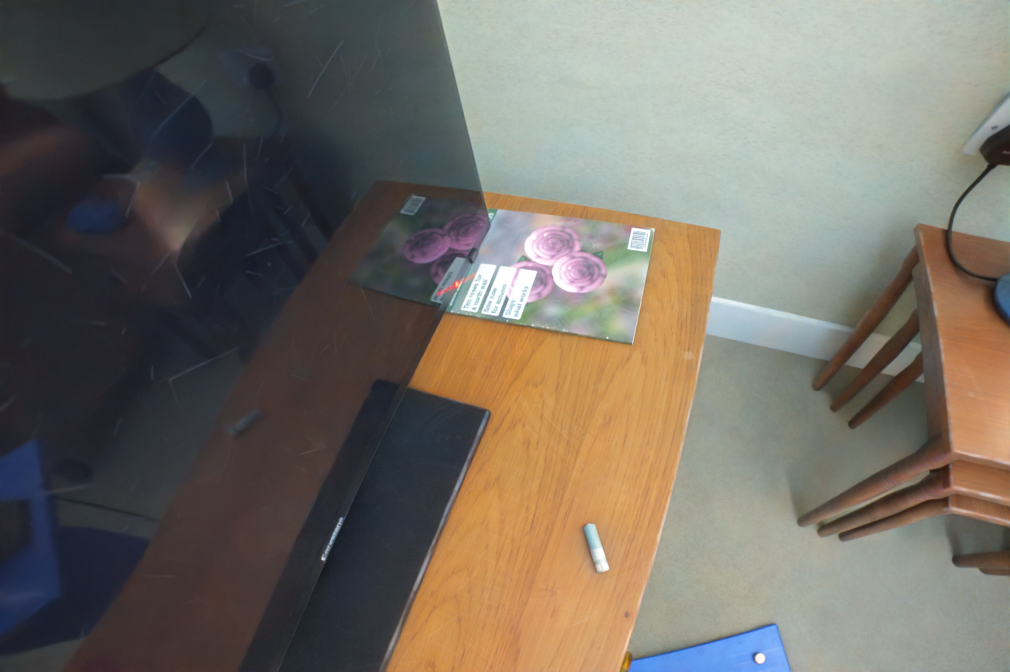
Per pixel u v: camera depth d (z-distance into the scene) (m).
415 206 0.382
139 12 0.144
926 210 0.635
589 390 0.485
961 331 0.487
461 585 0.395
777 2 0.482
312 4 0.216
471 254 0.507
